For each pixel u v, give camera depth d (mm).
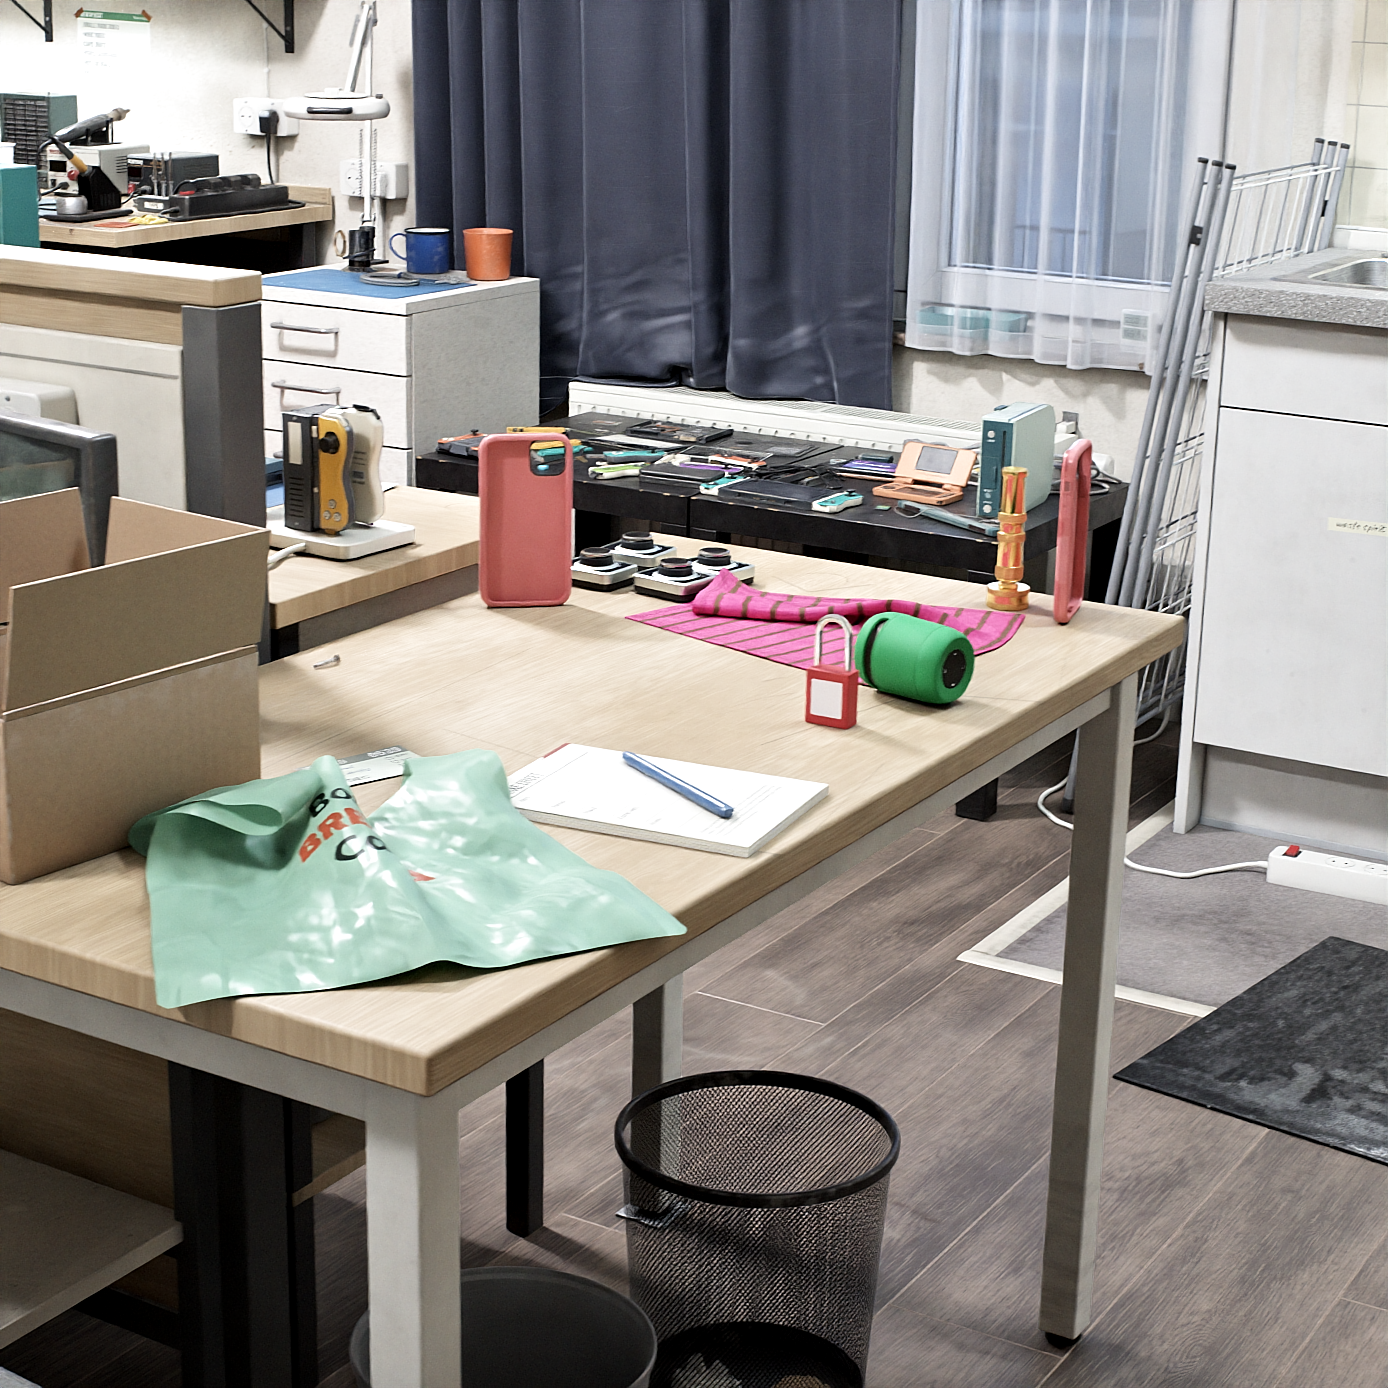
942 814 4073
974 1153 2937
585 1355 2117
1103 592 4388
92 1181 2390
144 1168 2348
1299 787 3956
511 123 4922
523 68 4822
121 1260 2185
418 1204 1478
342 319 4573
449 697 2057
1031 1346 2534
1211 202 3723
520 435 2288
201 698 1735
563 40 4830
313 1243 2392
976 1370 2489
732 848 1719
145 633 1675
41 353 2158
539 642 2221
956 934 3583
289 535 2345
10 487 2031
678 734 1975
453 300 4611
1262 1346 2541
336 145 5263
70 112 5447
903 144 4718
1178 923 3640
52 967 1547
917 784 1904
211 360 2065
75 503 1848
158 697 1704
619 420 4819
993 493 4055
